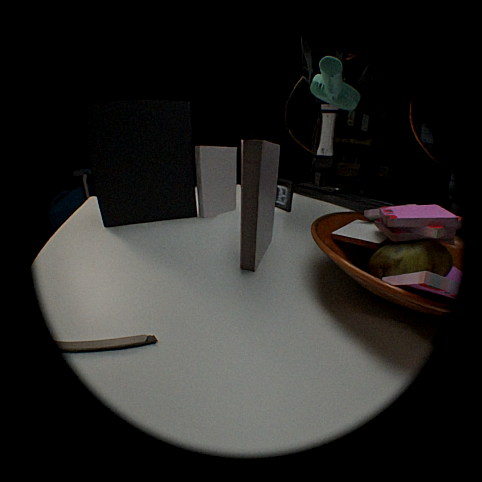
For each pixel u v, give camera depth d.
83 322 0.191
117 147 0.395
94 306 0.216
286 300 0.243
